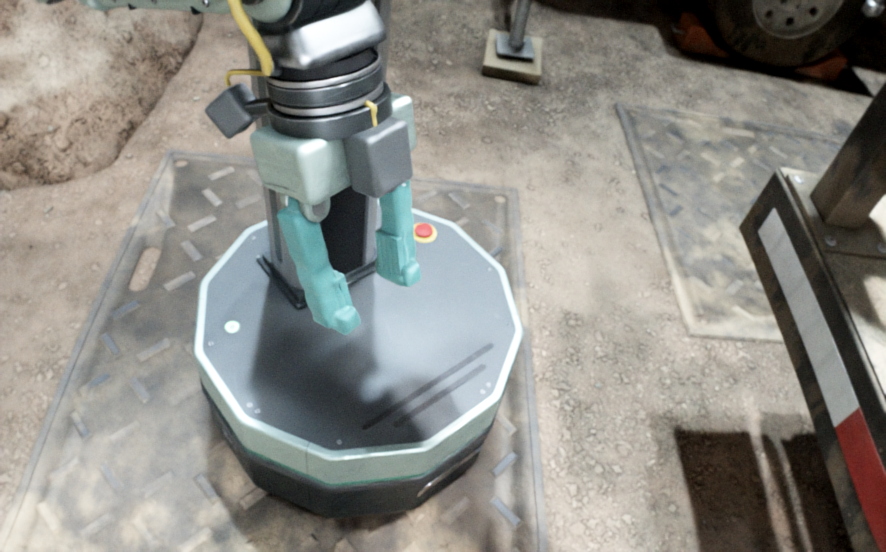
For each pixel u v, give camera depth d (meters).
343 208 0.895
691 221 1.641
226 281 0.997
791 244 0.838
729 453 1.209
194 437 1.095
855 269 0.763
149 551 0.959
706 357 1.357
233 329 0.938
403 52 2.018
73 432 1.067
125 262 1.326
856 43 2.632
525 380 1.257
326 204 0.359
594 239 1.557
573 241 1.543
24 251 1.315
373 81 0.329
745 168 1.832
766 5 2.131
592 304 1.417
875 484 0.630
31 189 1.435
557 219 1.589
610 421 1.225
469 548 1.030
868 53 2.581
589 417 1.226
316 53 0.303
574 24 2.294
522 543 1.046
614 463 1.168
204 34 1.955
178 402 1.134
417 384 0.917
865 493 0.643
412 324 0.986
